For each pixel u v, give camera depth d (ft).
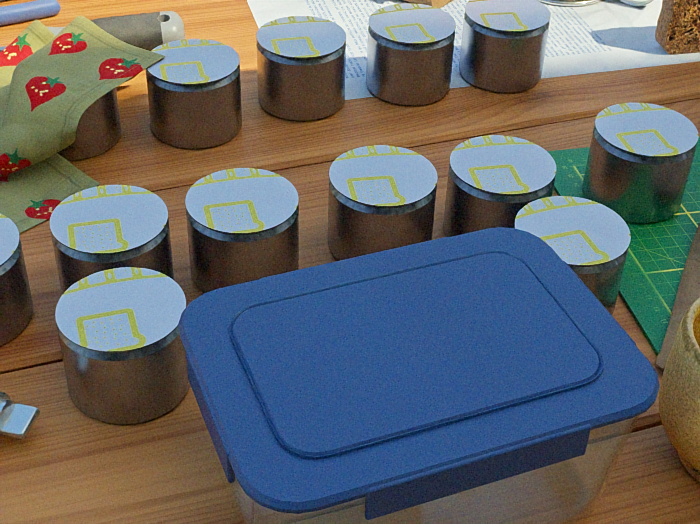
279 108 2.420
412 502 1.339
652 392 1.432
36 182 2.200
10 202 2.153
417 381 1.427
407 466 1.321
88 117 2.234
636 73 2.659
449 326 1.513
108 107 2.265
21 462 1.651
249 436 1.350
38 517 1.573
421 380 1.429
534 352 1.477
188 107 2.264
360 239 1.975
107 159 2.294
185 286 1.982
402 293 1.565
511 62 2.507
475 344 1.486
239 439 1.346
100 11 2.825
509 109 2.507
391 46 2.419
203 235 1.874
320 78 2.373
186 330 1.497
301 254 2.066
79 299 1.700
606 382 1.444
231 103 2.311
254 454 1.328
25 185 2.194
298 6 2.883
